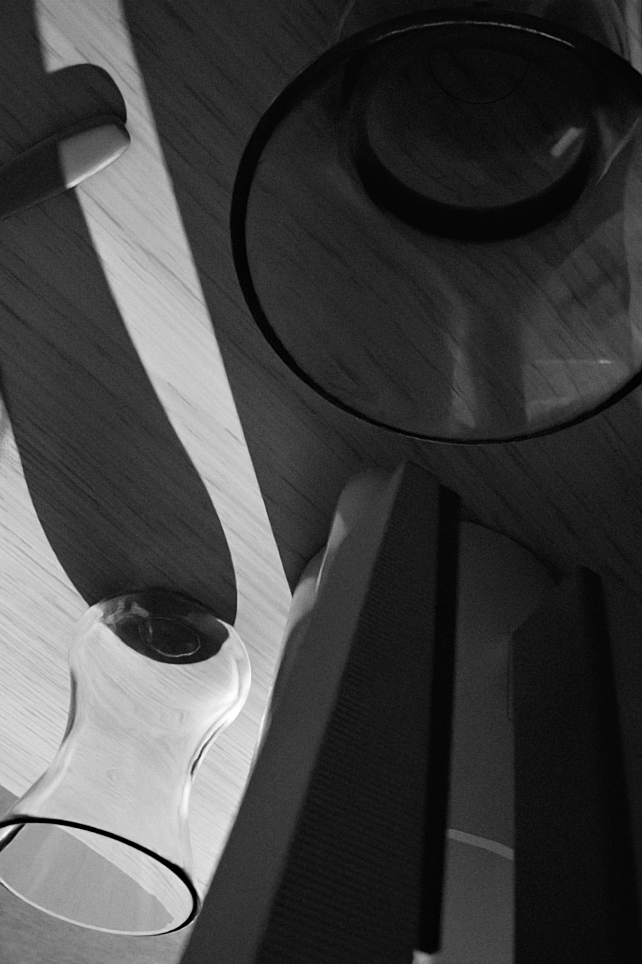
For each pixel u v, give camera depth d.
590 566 0.271
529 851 0.054
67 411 0.263
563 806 0.054
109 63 0.200
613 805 0.051
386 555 0.055
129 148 0.212
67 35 0.197
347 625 0.051
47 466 0.276
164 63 0.199
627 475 0.249
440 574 0.057
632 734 0.055
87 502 0.283
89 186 0.219
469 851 0.266
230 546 0.286
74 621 0.318
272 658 0.315
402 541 0.057
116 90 0.204
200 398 0.254
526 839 0.055
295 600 0.274
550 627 0.066
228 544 0.285
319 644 0.055
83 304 0.240
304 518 0.275
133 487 0.277
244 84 0.200
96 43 0.198
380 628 0.050
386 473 0.222
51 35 0.197
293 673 0.057
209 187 0.216
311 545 0.281
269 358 0.243
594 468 0.249
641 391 0.233
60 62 0.201
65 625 0.320
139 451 0.268
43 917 2.231
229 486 0.271
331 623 0.055
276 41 0.193
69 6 0.193
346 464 0.260
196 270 0.230
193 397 0.254
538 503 0.259
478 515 0.265
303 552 0.283
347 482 0.222
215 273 0.230
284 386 0.247
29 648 0.332
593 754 0.054
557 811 0.054
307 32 0.191
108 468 0.273
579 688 0.058
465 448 0.251
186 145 0.210
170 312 0.238
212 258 0.227
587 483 0.253
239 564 0.290
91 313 0.242
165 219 0.222
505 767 0.209
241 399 0.252
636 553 0.265
